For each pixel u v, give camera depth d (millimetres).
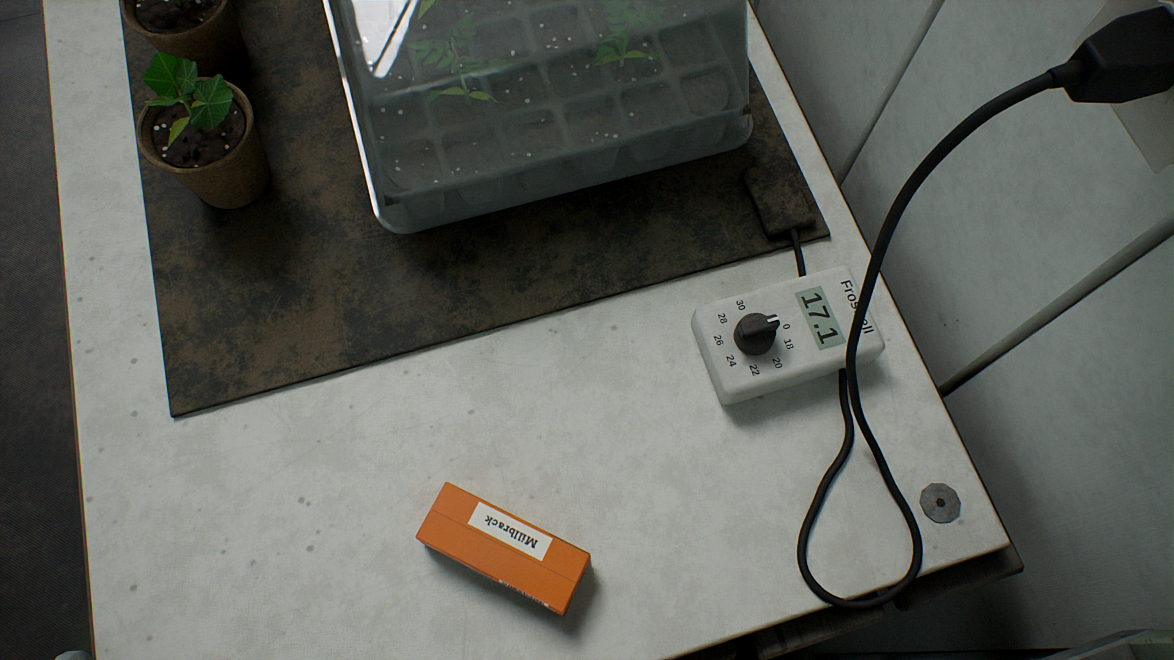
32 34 1731
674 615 536
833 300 585
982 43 495
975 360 596
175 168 568
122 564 544
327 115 672
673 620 535
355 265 622
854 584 544
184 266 620
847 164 706
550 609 528
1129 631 480
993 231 533
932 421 586
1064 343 497
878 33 600
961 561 552
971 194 545
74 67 693
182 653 524
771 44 780
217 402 581
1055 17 435
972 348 593
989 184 524
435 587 541
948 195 570
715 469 572
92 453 571
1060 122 451
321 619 533
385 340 599
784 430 583
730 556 550
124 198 647
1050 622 591
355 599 537
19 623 1300
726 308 582
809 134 676
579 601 538
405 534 553
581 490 565
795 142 673
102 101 681
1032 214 493
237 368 590
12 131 1641
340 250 626
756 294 587
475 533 524
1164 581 470
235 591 538
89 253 629
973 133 526
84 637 1293
